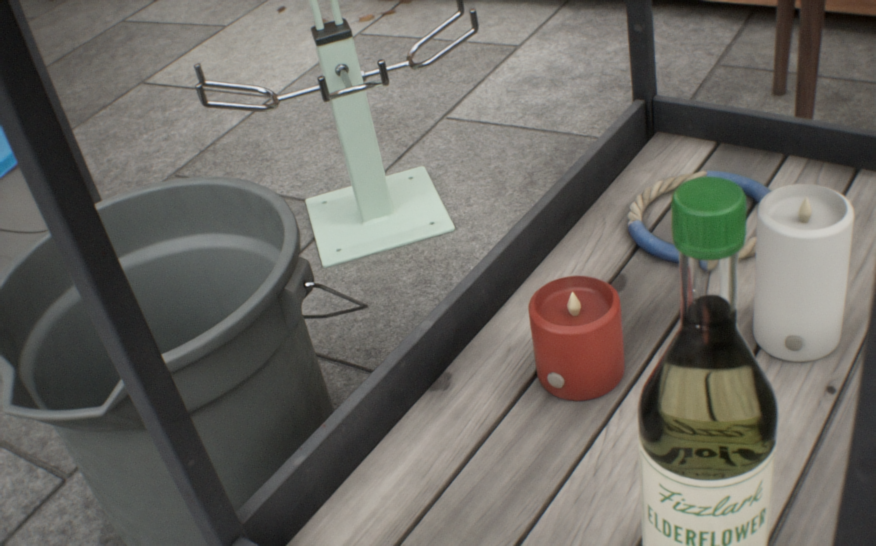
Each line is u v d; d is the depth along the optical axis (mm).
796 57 1629
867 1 1613
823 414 676
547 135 1558
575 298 714
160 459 855
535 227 882
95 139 1888
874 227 835
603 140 963
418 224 1407
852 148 905
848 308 759
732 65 1645
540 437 713
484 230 1372
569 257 884
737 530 484
